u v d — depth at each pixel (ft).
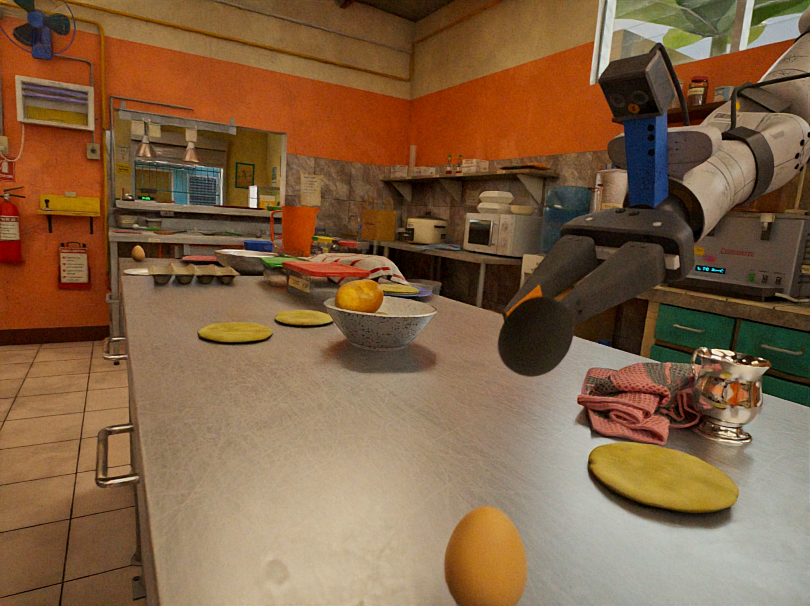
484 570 0.761
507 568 0.765
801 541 1.089
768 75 1.722
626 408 1.668
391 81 15.099
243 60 12.885
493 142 12.185
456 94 13.439
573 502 1.190
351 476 1.238
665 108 1.216
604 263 1.208
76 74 11.155
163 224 12.574
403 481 1.232
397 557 0.953
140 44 11.673
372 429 1.521
